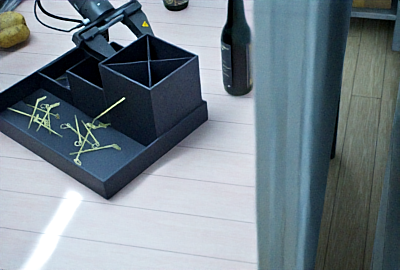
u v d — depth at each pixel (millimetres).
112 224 1080
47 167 1183
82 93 1247
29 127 1257
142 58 1234
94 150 1205
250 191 1121
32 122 1269
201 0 1579
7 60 1430
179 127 1196
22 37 1447
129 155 1191
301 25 489
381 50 2643
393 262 856
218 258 1021
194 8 1554
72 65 1384
